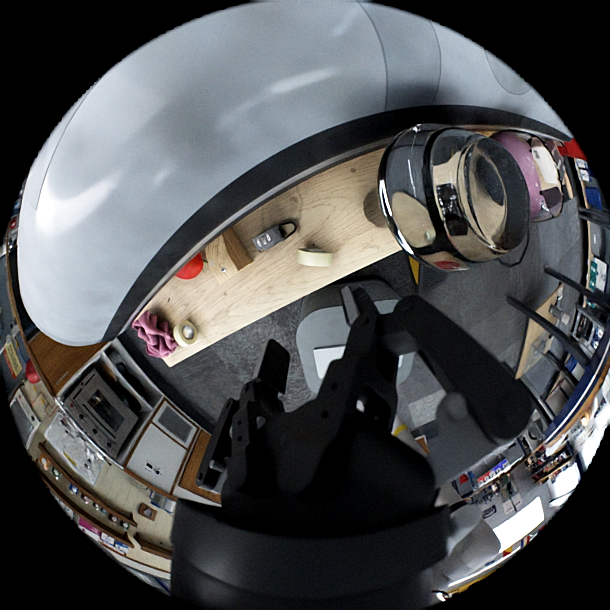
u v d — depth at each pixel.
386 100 0.061
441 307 0.929
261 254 0.314
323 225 0.290
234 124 0.058
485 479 0.732
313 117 0.069
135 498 0.608
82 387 0.587
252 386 0.098
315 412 0.051
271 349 0.129
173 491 0.760
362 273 0.872
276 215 0.285
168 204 0.084
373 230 0.289
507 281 0.819
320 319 0.650
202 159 0.069
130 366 1.084
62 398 0.408
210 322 0.379
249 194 0.117
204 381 1.261
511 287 0.833
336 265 0.319
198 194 0.092
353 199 0.269
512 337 1.009
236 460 0.051
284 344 1.066
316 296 0.766
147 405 1.027
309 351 0.712
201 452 1.210
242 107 0.050
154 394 1.210
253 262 0.321
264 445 0.060
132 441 0.747
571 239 0.497
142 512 0.544
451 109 0.061
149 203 0.074
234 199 0.115
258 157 0.088
